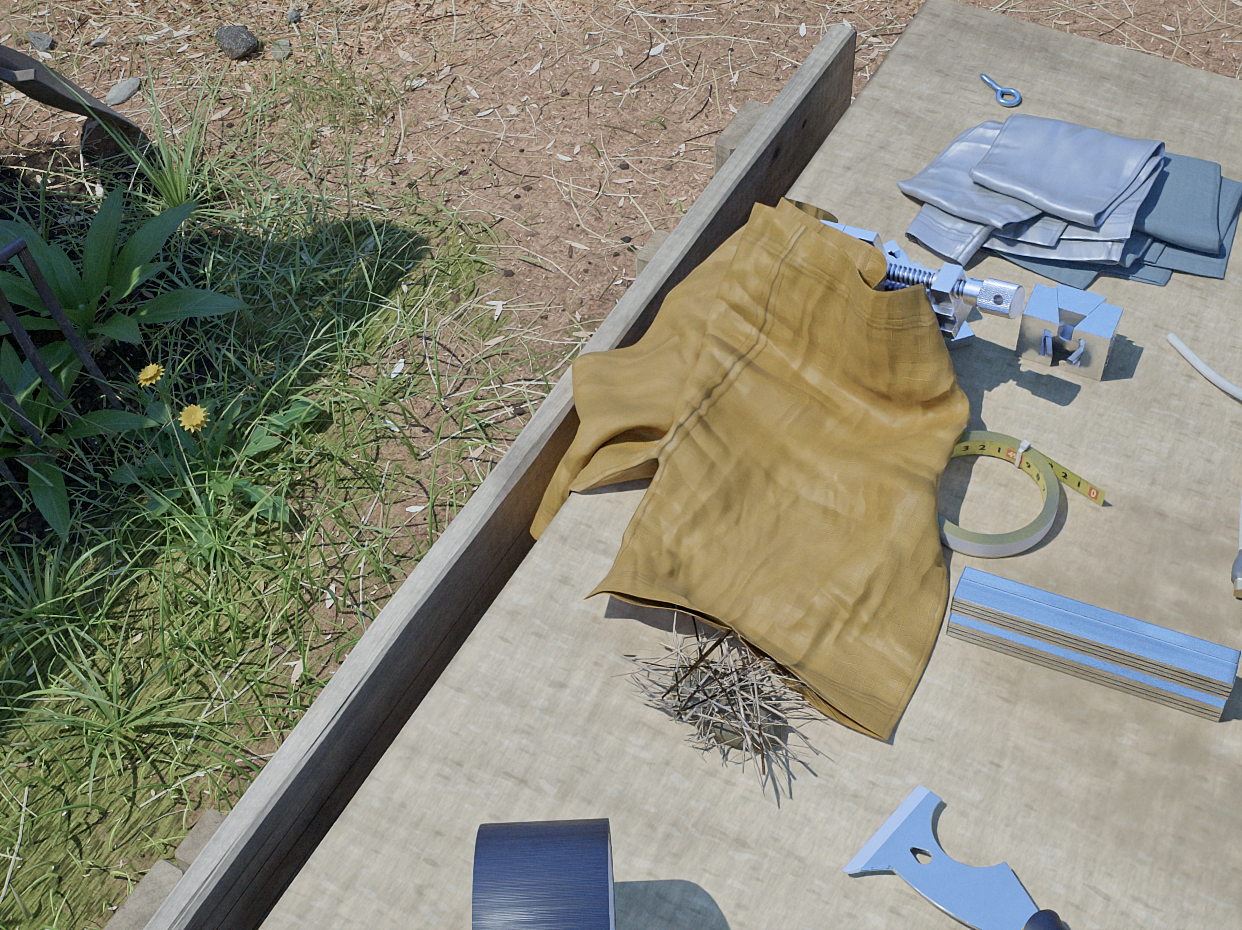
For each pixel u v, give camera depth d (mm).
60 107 2548
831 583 985
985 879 871
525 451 1119
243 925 984
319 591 2054
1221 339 1112
